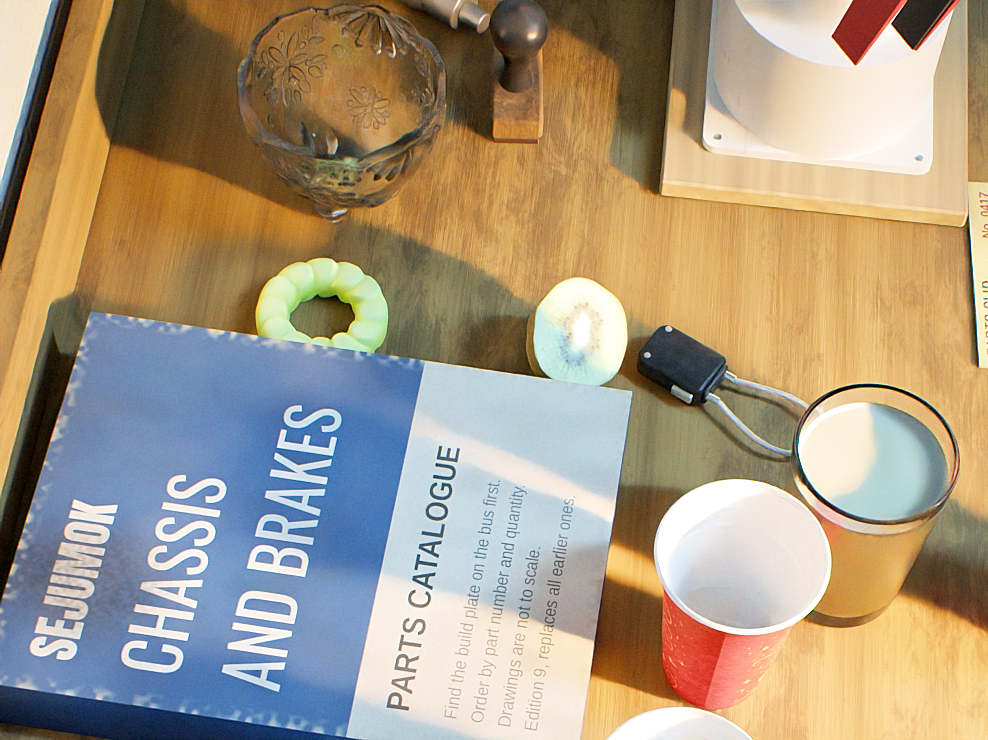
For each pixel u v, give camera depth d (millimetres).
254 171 1142
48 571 971
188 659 954
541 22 1111
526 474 1011
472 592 979
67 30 1089
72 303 1095
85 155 1091
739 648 929
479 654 964
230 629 963
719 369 1081
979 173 1170
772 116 1130
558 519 1000
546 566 987
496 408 1028
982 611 1038
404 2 1195
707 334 1108
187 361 1031
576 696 956
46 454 1001
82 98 1072
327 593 974
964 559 1051
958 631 1032
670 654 973
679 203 1148
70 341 1083
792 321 1115
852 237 1143
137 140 1148
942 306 1125
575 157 1159
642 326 1108
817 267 1132
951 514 1063
